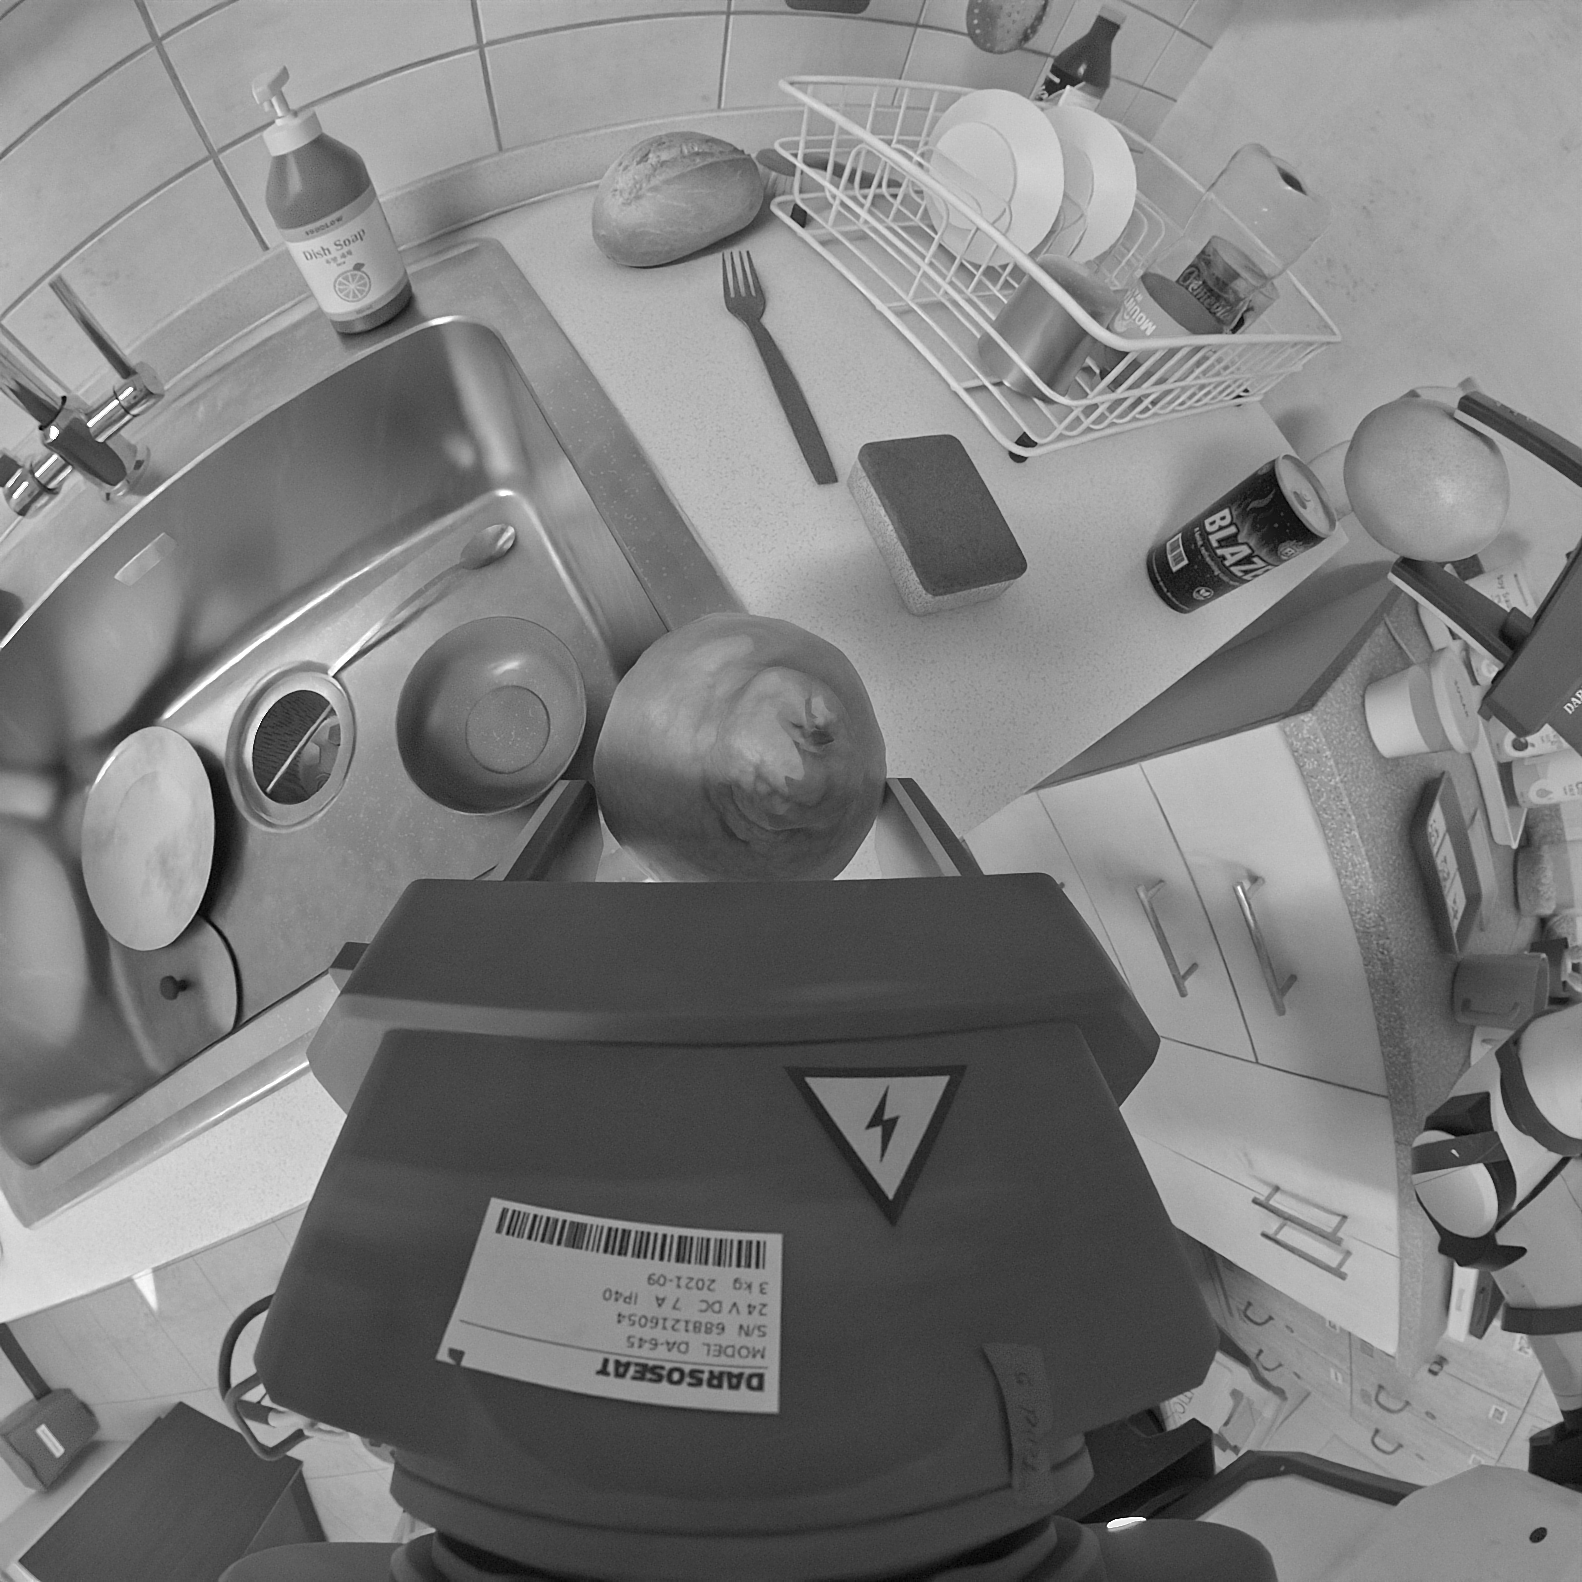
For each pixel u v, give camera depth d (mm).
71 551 219
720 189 255
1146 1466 190
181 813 377
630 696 115
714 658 107
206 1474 489
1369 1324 399
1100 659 306
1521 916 390
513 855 99
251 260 216
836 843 114
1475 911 334
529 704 431
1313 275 369
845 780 96
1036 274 194
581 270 298
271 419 261
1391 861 337
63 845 328
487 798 405
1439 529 109
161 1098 197
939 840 107
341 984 73
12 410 151
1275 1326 843
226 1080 207
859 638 285
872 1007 56
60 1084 234
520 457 417
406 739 377
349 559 420
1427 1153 174
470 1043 53
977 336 307
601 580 372
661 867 119
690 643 112
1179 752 508
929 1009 56
